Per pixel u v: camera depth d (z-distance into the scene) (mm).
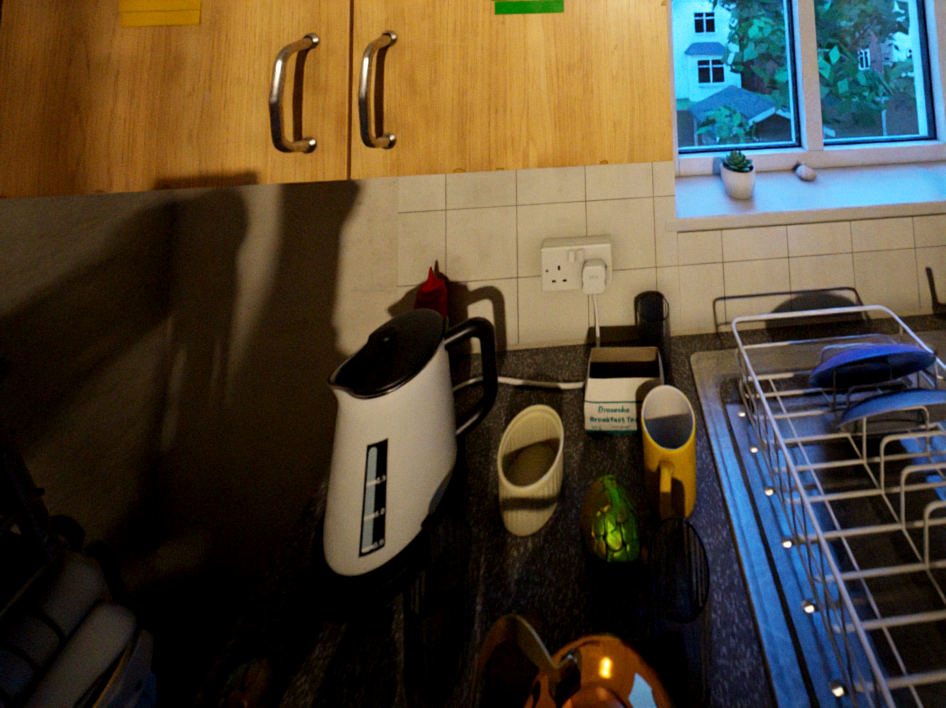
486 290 670
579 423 536
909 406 400
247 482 634
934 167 886
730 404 559
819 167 901
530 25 411
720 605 367
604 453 498
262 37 394
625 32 417
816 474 471
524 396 577
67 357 525
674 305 687
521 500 422
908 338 654
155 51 386
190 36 390
